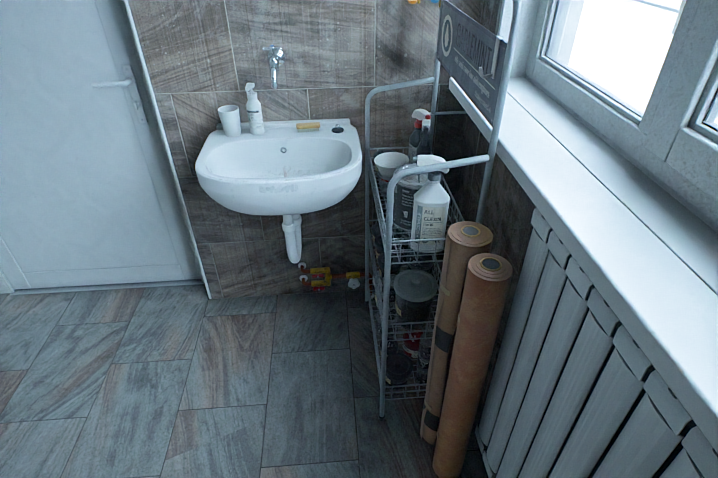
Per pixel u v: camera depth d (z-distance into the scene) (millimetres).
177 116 1684
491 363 1606
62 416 1728
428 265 1623
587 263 732
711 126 776
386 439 1643
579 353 789
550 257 879
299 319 2127
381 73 1648
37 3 1555
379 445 1625
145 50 1539
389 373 1639
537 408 979
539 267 944
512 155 1015
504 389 1192
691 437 544
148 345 2007
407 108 1735
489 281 981
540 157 1003
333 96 1685
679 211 822
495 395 1238
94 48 1654
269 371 1890
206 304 2213
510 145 1054
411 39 1586
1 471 1559
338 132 1657
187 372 1888
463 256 1100
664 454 604
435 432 1569
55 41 1630
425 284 1445
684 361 552
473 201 1713
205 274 2147
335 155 1652
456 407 1274
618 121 1011
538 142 1067
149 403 1771
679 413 561
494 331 1088
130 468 1565
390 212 1142
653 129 877
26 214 2041
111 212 2070
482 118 1196
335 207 1979
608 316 699
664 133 849
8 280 2251
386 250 1217
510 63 946
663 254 721
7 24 1585
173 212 2091
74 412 1741
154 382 1849
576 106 1178
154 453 1607
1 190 1961
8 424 1702
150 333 2064
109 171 1948
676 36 831
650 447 621
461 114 1767
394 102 1717
